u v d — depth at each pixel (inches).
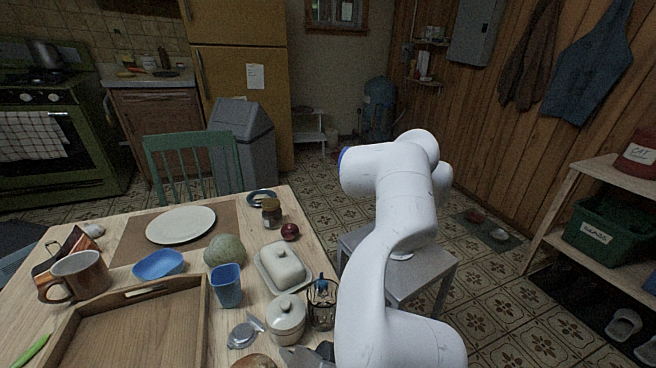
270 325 23.25
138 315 25.90
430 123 115.64
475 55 85.93
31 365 22.86
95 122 80.45
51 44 77.87
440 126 110.69
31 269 30.31
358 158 16.61
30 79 71.02
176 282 27.50
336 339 10.33
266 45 84.58
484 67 88.50
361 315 9.76
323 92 127.83
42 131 71.52
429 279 34.11
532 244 67.44
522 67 76.05
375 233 12.58
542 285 69.08
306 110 115.13
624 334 59.57
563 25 68.12
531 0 73.46
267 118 82.28
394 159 15.88
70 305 26.97
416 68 112.93
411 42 117.32
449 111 105.07
